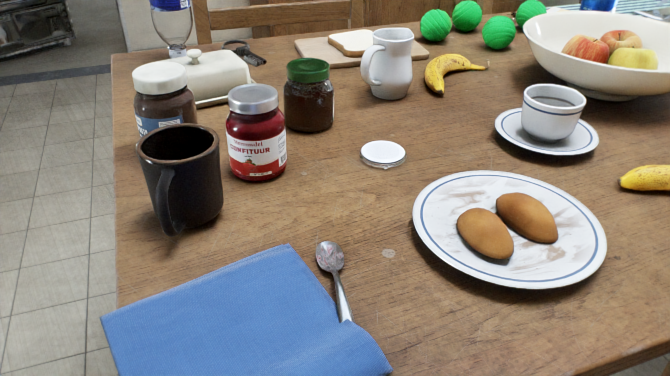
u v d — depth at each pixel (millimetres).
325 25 2697
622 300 488
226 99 830
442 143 734
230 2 2937
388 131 762
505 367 426
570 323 465
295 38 1104
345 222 584
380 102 844
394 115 806
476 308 479
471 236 530
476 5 1113
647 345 446
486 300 487
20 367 1308
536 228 543
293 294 485
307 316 464
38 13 3069
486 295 493
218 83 823
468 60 1004
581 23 968
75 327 1417
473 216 542
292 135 750
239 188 638
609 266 527
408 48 808
